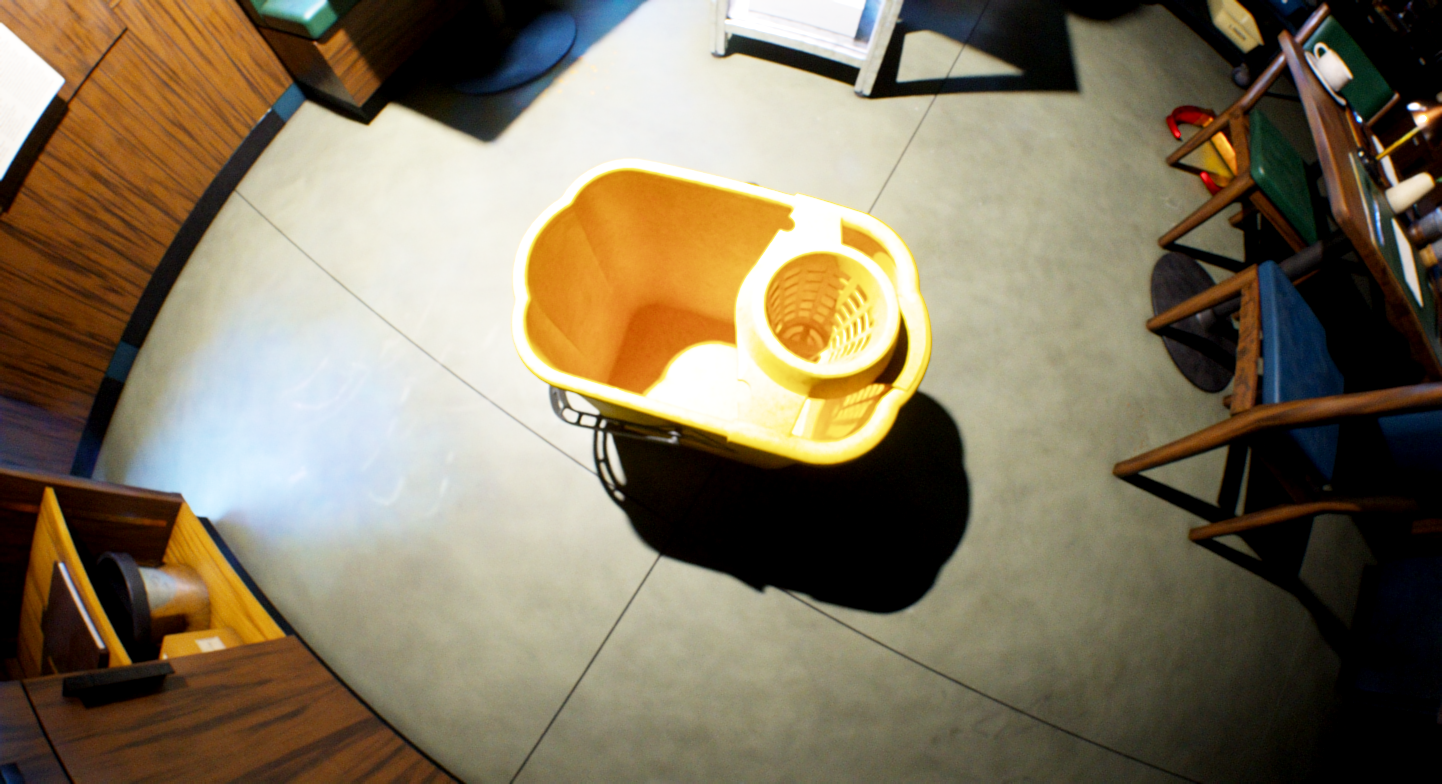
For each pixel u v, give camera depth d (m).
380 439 0.993
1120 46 1.427
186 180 0.953
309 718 0.610
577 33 1.275
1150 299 1.133
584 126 1.185
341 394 1.012
